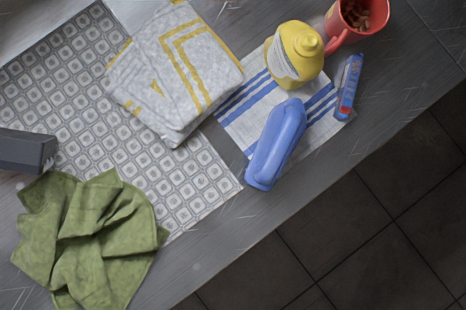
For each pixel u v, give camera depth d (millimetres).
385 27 1126
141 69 1086
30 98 1112
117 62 1102
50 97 1112
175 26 1083
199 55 1075
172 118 1075
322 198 1954
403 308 1909
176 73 1073
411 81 1113
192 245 1080
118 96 1088
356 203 1951
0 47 1127
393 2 1132
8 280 1074
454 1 1131
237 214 1086
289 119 1021
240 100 1110
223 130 1105
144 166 1095
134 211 1072
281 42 993
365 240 1936
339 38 1029
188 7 1101
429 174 1961
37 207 1086
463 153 1972
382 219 1944
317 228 1943
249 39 1125
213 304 1916
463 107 1987
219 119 1106
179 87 1073
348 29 1029
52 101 1111
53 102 1111
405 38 1123
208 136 1104
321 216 1947
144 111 1082
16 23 1133
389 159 1968
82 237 1062
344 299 1914
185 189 1089
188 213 1084
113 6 1135
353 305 1911
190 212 1084
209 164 1095
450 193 1953
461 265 1924
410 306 1909
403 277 1921
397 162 1967
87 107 1109
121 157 1097
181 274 1073
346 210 1949
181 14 1093
